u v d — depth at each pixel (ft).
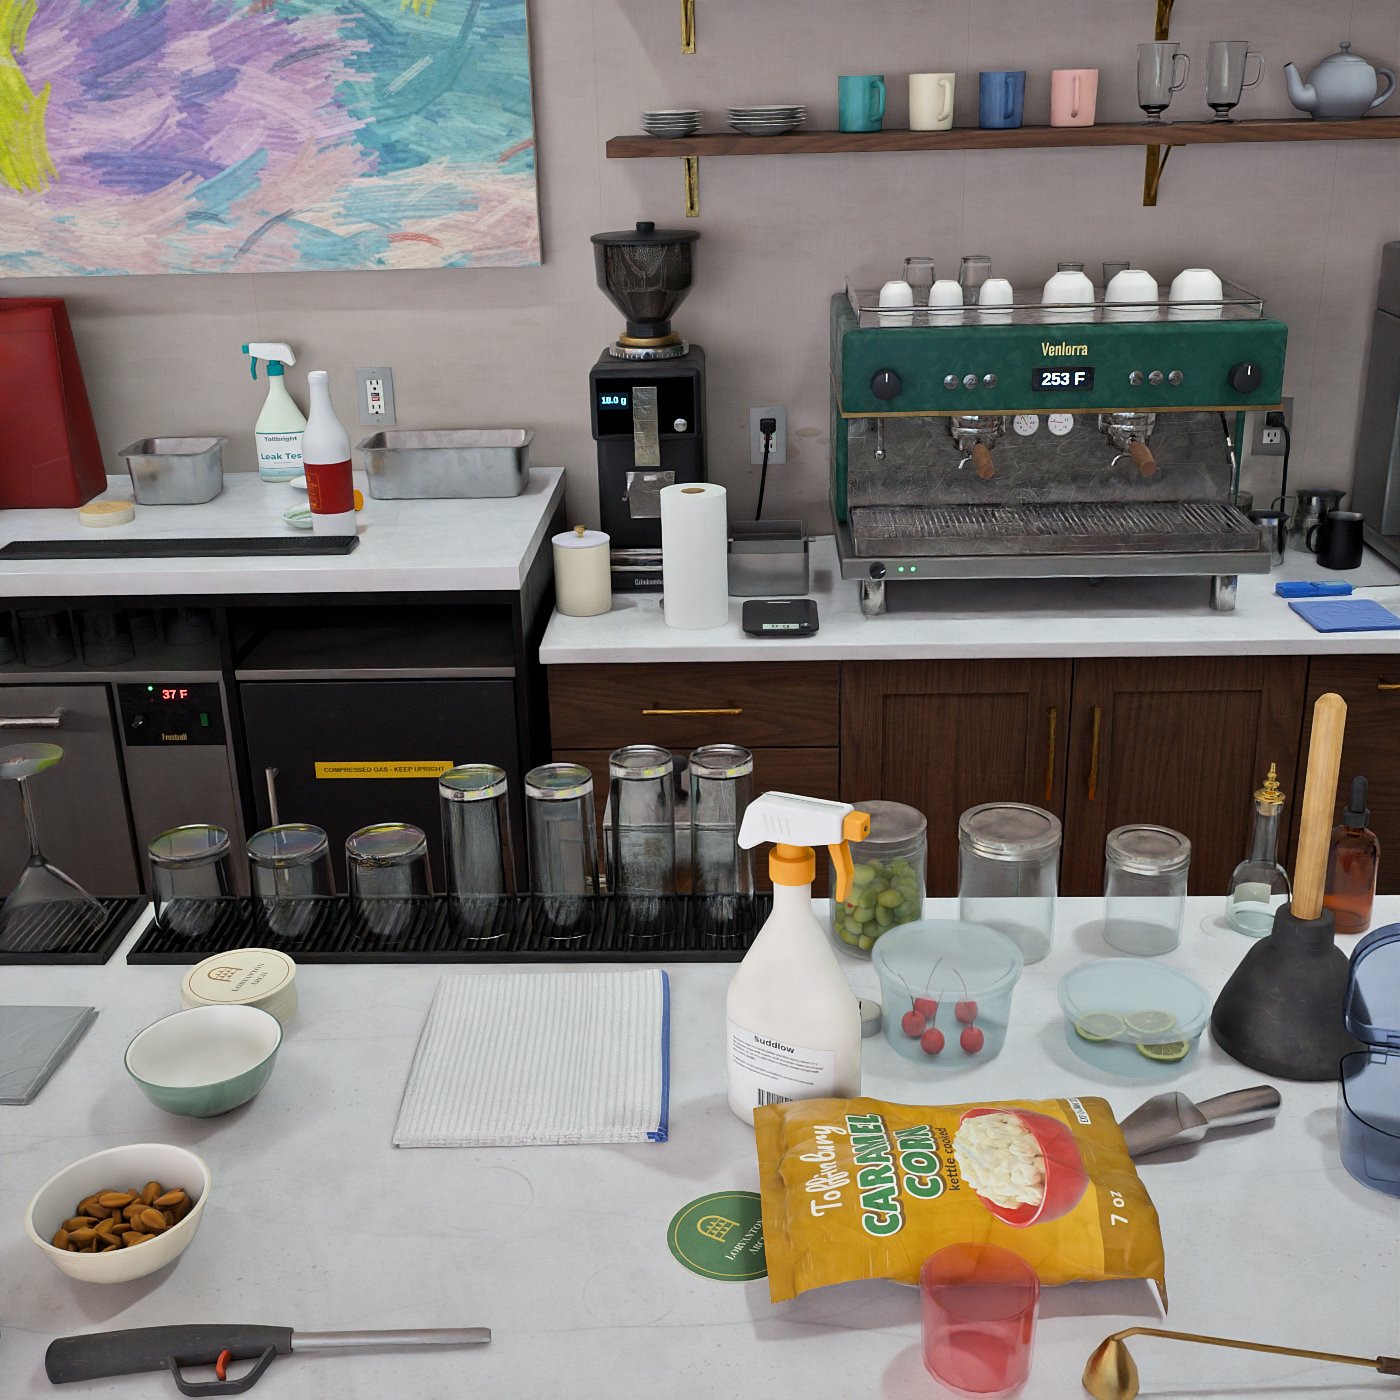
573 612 9.530
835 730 9.290
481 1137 4.073
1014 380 8.885
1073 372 8.850
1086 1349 3.388
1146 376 8.851
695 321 10.567
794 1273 3.461
